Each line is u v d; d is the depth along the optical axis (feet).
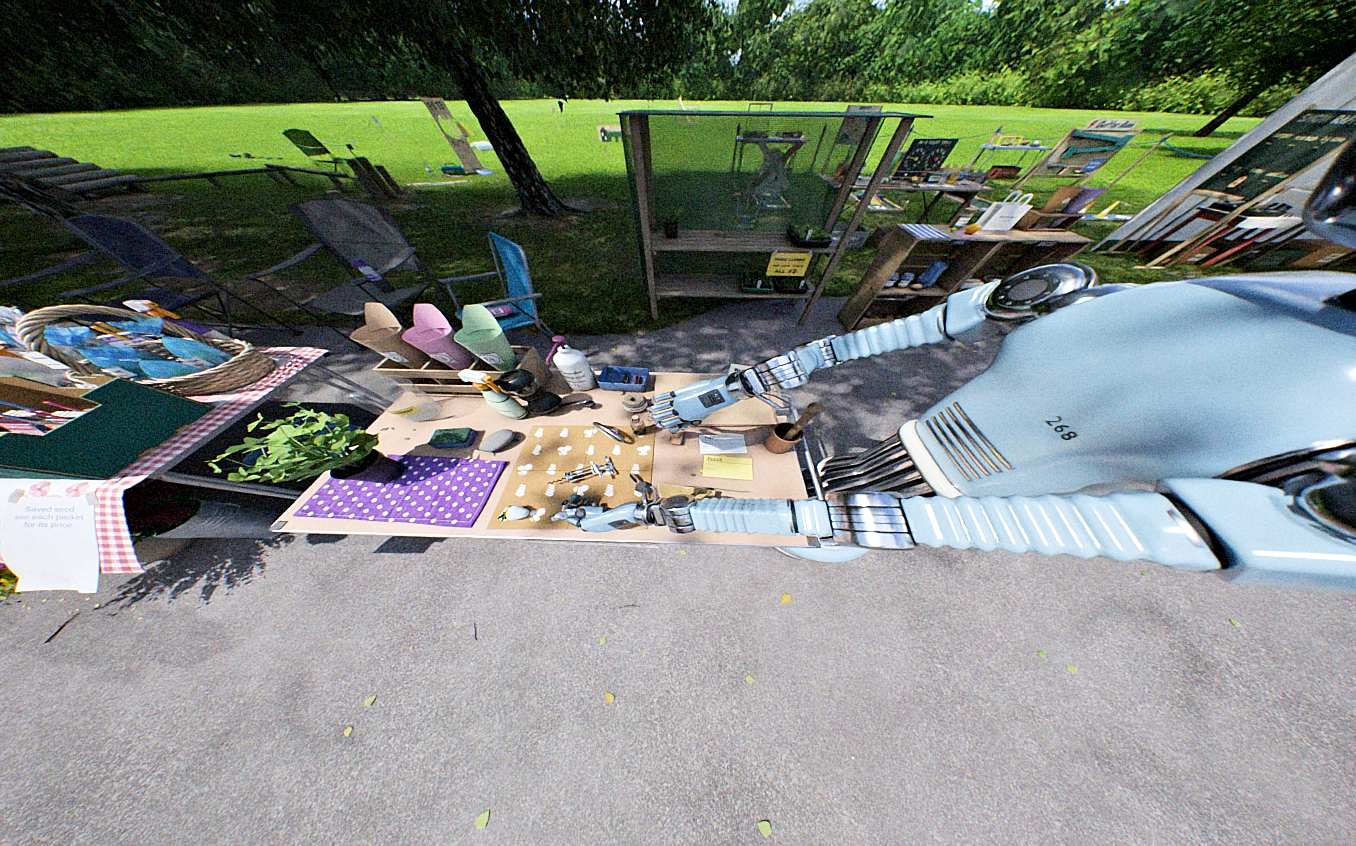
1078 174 17.233
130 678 3.025
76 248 11.086
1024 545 0.868
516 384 2.278
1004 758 2.695
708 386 1.593
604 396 2.925
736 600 3.521
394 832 2.407
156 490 2.910
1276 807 2.518
